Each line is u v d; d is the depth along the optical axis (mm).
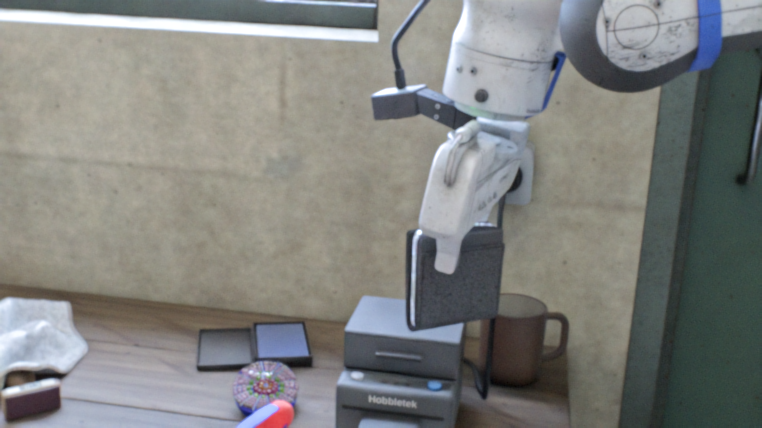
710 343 1443
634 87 653
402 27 800
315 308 1276
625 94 1119
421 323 822
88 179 1290
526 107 748
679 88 1103
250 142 1229
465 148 720
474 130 730
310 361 1122
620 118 1128
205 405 1023
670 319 1430
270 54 1191
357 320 983
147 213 1287
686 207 1379
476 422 1010
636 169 1141
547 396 1079
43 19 1275
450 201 717
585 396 1235
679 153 1123
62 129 1277
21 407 976
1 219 1334
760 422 1462
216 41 1200
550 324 1217
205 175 1254
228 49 1200
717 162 1367
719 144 1359
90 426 970
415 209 1210
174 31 1207
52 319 1196
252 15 1345
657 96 1113
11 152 1302
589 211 1166
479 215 779
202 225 1275
